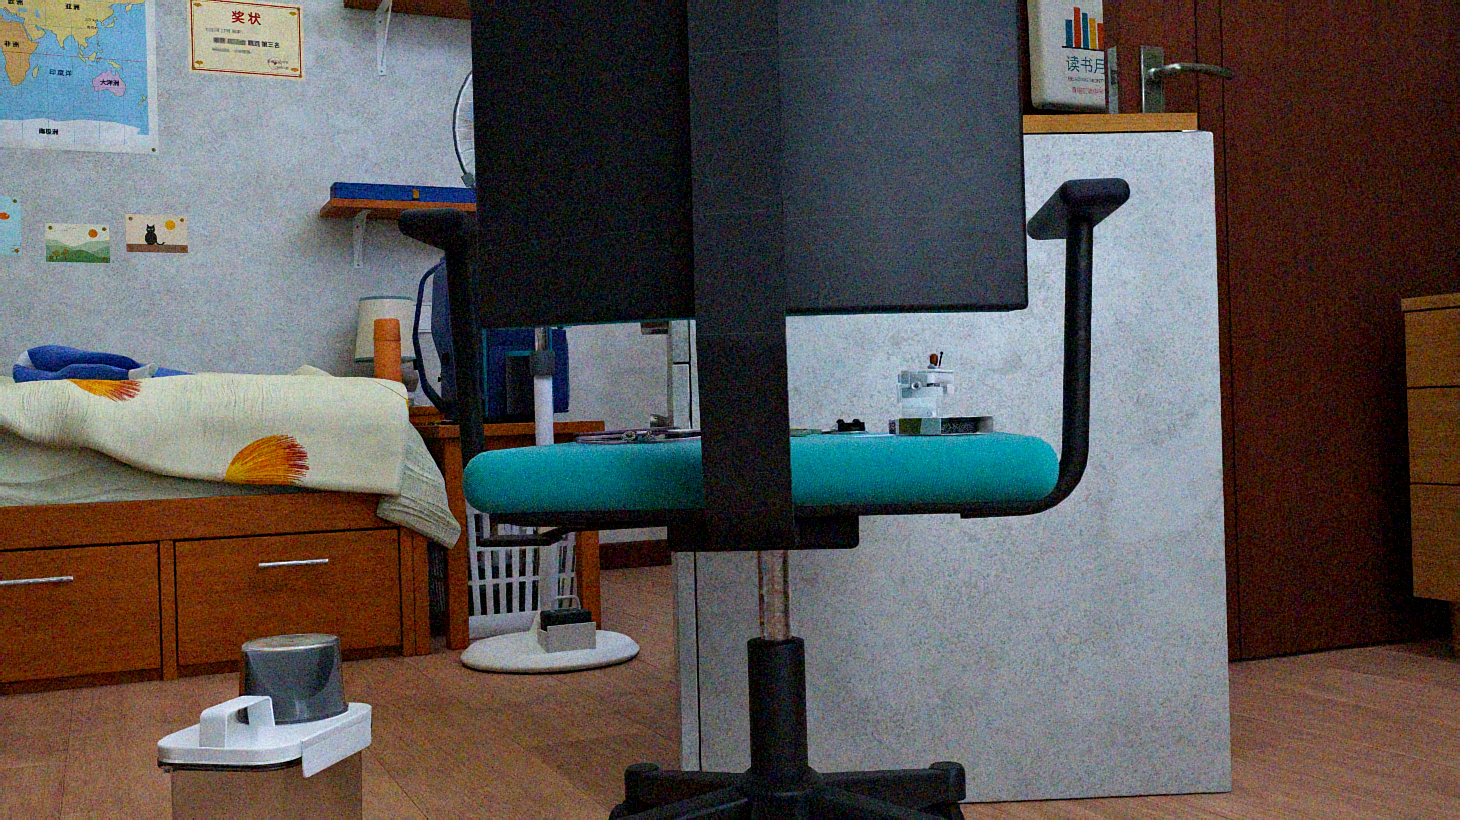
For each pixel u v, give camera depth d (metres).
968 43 0.960
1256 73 2.385
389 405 2.664
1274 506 2.386
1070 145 1.566
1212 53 2.348
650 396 4.200
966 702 1.556
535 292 0.984
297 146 3.777
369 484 2.616
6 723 2.157
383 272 3.869
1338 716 1.936
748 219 0.916
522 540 1.215
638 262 0.958
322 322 3.797
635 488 0.994
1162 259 1.571
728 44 0.921
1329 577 2.433
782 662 1.164
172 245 3.638
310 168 3.790
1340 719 1.918
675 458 0.995
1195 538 1.571
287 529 2.579
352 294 3.832
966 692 1.556
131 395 2.488
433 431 2.752
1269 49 2.398
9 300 3.477
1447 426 2.300
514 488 1.002
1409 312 2.517
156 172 3.626
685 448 1.002
